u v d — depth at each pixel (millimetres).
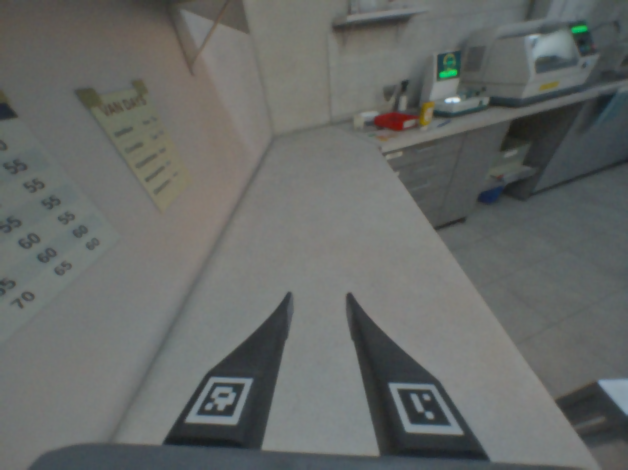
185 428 60
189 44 602
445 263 497
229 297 497
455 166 1448
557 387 979
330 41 1340
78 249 297
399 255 533
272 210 773
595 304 1239
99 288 321
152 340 406
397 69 1567
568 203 1949
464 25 1551
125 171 378
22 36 258
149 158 430
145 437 317
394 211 678
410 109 1715
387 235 595
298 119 1542
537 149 1839
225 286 524
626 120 1824
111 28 373
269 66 1315
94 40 343
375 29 1384
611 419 416
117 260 352
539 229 1745
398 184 807
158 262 435
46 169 269
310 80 1430
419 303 428
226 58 845
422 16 1438
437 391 70
